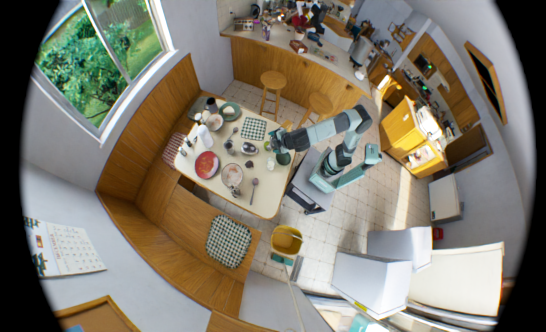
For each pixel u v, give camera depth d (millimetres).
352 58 1422
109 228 382
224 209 1508
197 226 1004
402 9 1664
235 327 336
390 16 3389
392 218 1834
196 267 763
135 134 786
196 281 607
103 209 435
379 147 2323
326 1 2592
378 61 2734
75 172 269
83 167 335
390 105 3019
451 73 1320
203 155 916
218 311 354
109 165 570
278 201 914
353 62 1441
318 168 977
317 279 1382
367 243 1626
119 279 225
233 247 982
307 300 1005
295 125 2090
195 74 1288
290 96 2174
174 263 628
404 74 2228
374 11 3652
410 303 914
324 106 1483
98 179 480
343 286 1141
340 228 1652
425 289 838
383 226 1757
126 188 786
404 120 1748
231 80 2199
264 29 1249
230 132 1030
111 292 152
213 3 941
